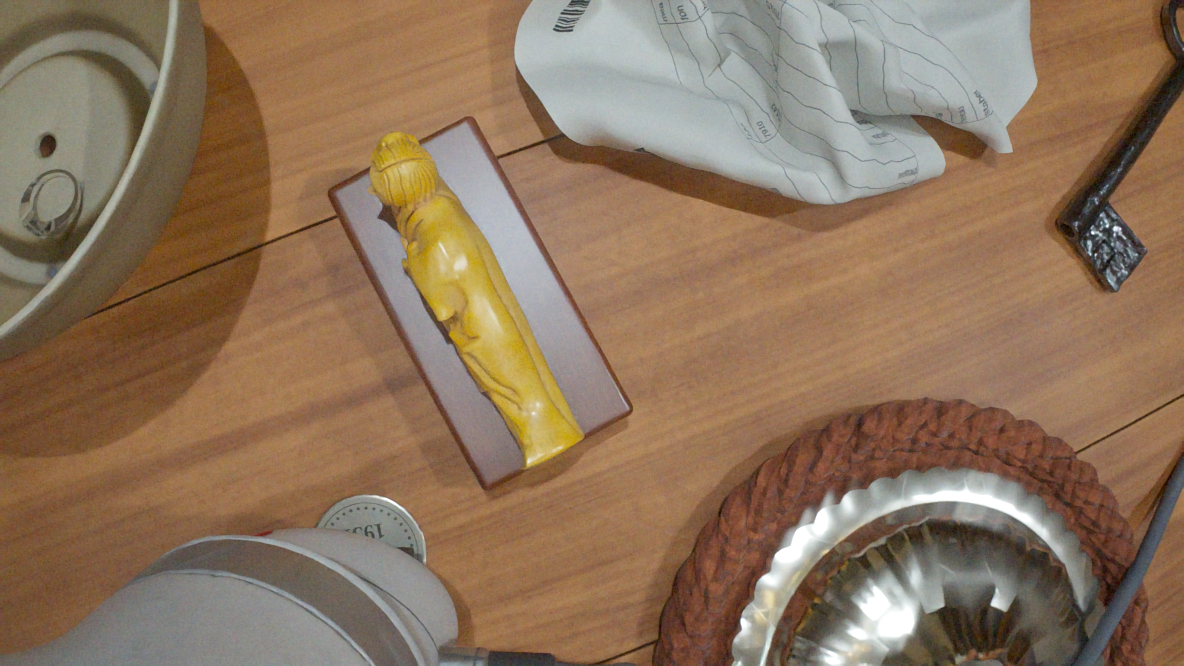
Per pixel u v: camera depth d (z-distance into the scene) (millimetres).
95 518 294
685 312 315
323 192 310
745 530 294
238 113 310
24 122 289
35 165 288
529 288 287
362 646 178
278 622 164
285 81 313
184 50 220
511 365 264
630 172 318
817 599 285
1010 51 315
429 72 316
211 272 305
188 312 303
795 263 319
